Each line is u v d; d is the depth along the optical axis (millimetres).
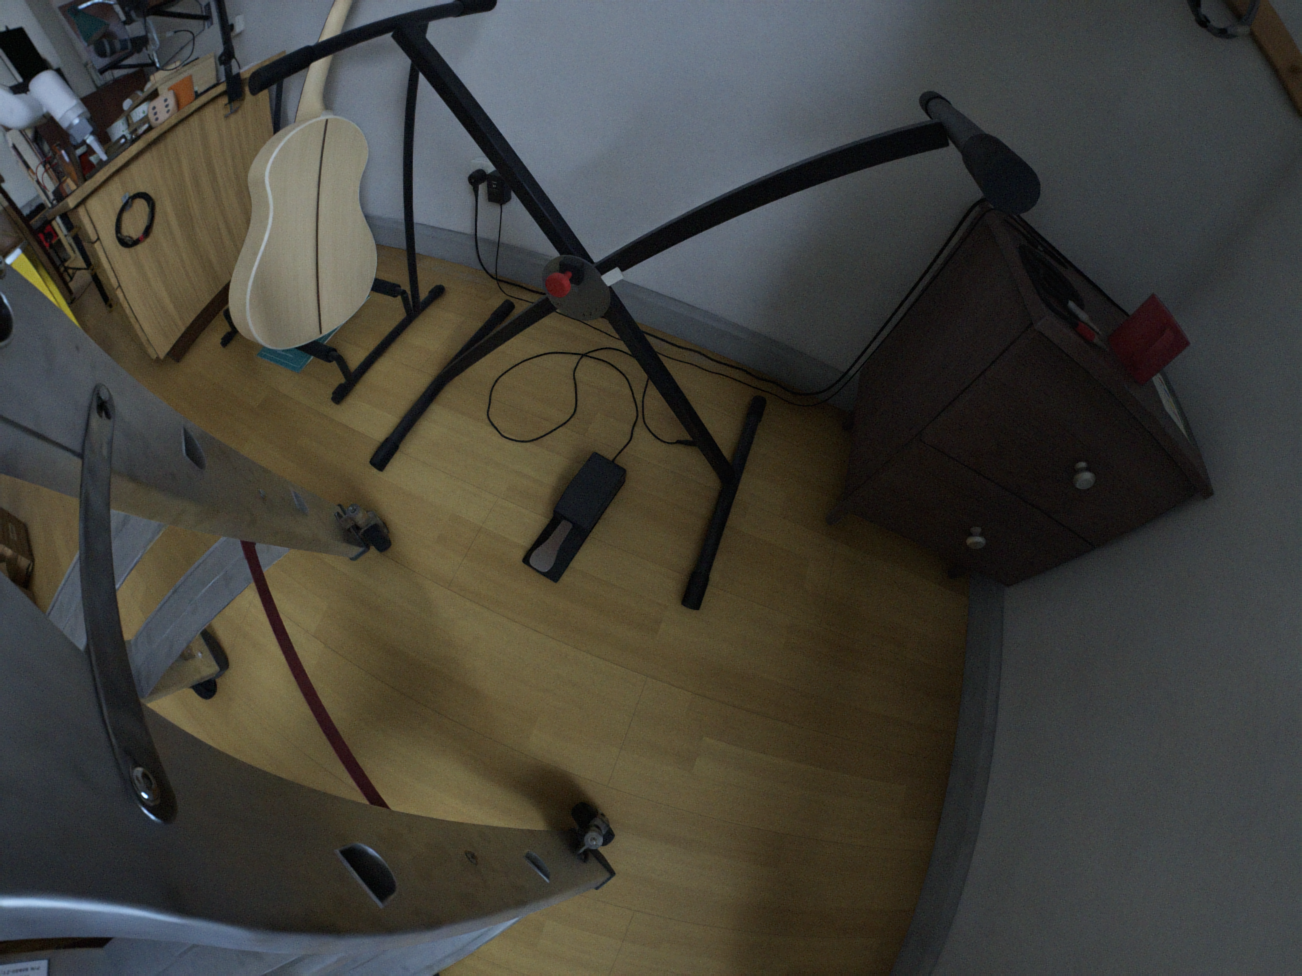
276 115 435
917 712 772
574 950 460
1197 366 428
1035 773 544
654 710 673
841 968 509
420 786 523
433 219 896
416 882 159
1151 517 477
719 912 539
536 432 838
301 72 420
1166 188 320
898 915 574
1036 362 393
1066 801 452
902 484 648
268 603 264
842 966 511
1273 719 149
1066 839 408
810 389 1053
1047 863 411
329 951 71
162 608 270
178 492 148
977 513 639
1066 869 370
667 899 536
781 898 567
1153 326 317
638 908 519
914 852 640
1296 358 175
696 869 569
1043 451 486
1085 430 429
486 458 788
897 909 580
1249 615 259
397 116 624
